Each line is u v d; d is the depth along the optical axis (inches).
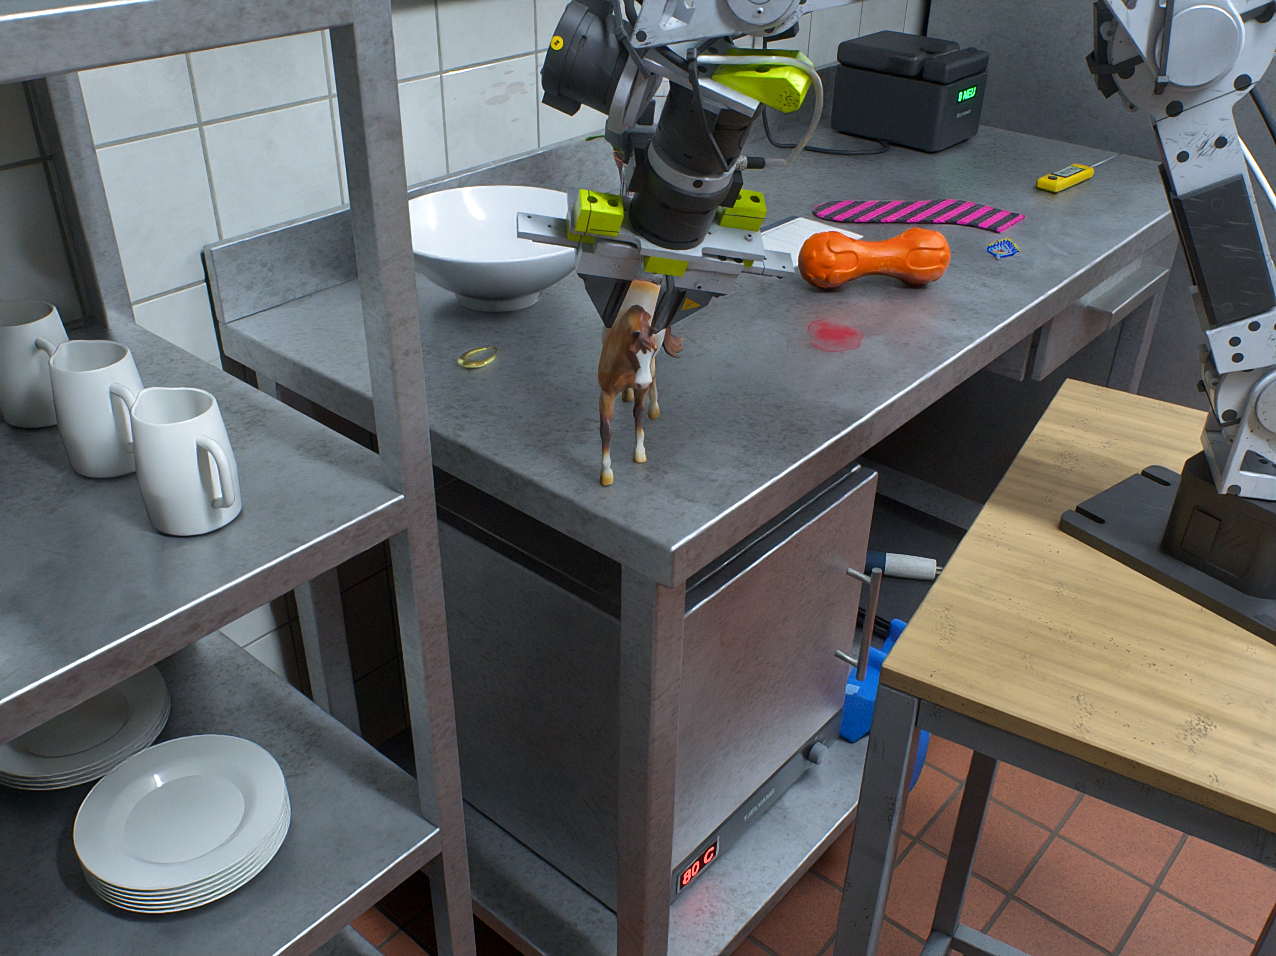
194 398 31.16
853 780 61.14
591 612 45.45
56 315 35.16
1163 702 27.34
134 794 39.49
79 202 39.49
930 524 79.91
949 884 54.74
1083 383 41.32
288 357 43.98
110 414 32.42
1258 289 26.79
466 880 42.71
